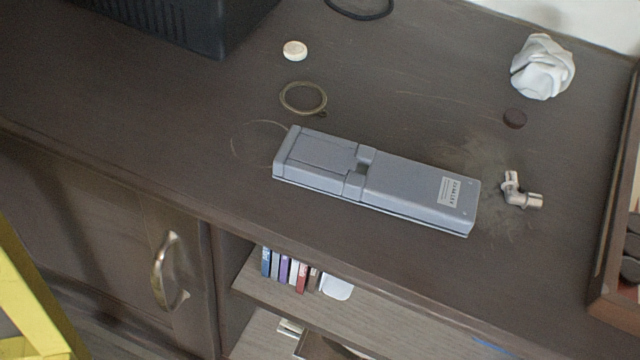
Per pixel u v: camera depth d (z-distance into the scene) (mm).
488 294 426
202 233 529
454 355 645
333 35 605
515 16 681
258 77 548
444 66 595
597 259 449
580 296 435
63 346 677
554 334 412
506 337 409
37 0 579
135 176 458
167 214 517
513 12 678
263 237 439
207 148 483
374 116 534
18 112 481
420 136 524
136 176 458
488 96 573
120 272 700
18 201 661
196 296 640
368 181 450
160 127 491
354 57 586
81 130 478
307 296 669
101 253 678
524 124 543
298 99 535
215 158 477
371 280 426
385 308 672
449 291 423
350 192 452
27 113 482
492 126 546
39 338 645
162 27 533
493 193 490
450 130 535
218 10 491
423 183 455
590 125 565
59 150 468
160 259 531
